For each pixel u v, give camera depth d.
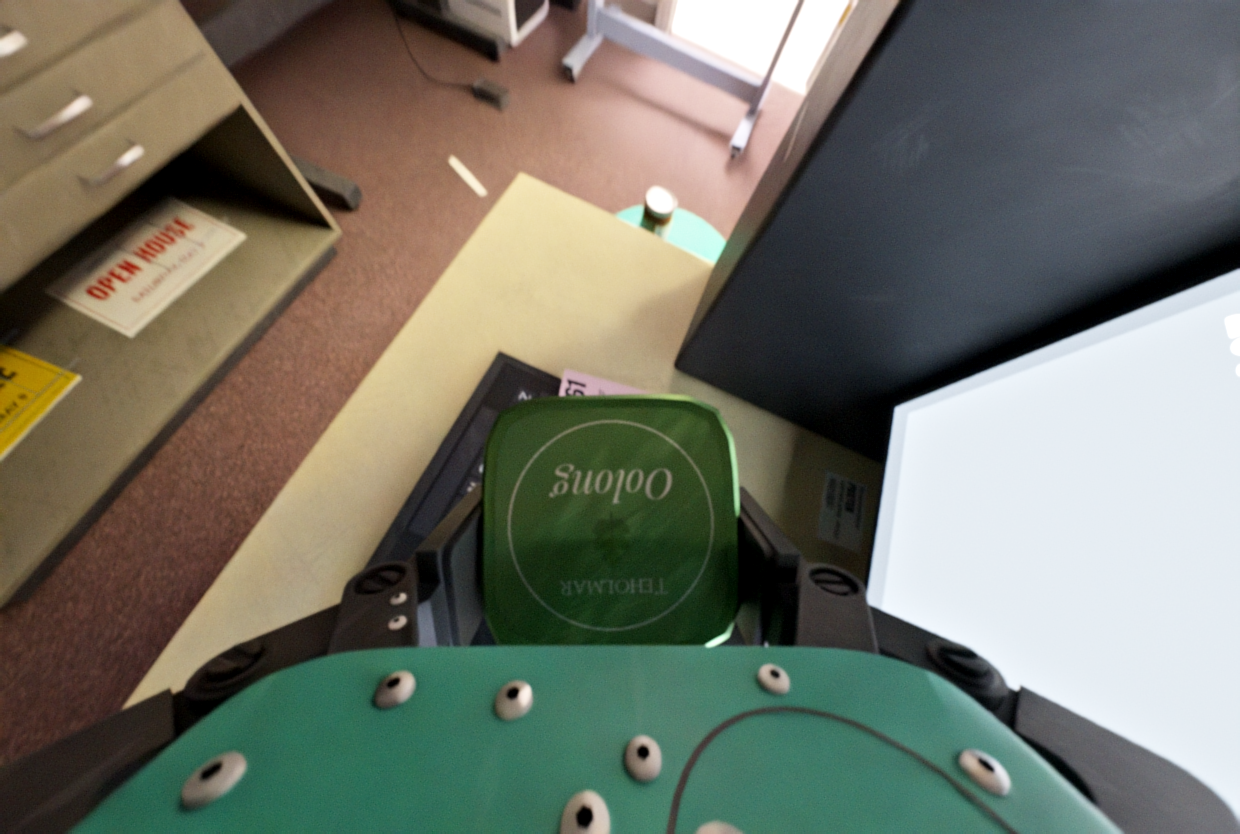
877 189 0.169
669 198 0.693
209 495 1.050
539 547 0.093
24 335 1.004
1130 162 0.130
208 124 0.839
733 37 2.179
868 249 0.195
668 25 2.034
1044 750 0.050
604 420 0.097
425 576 0.078
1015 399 0.193
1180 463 0.127
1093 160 0.133
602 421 0.096
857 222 0.185
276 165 1.049
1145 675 0.115
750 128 1.780
